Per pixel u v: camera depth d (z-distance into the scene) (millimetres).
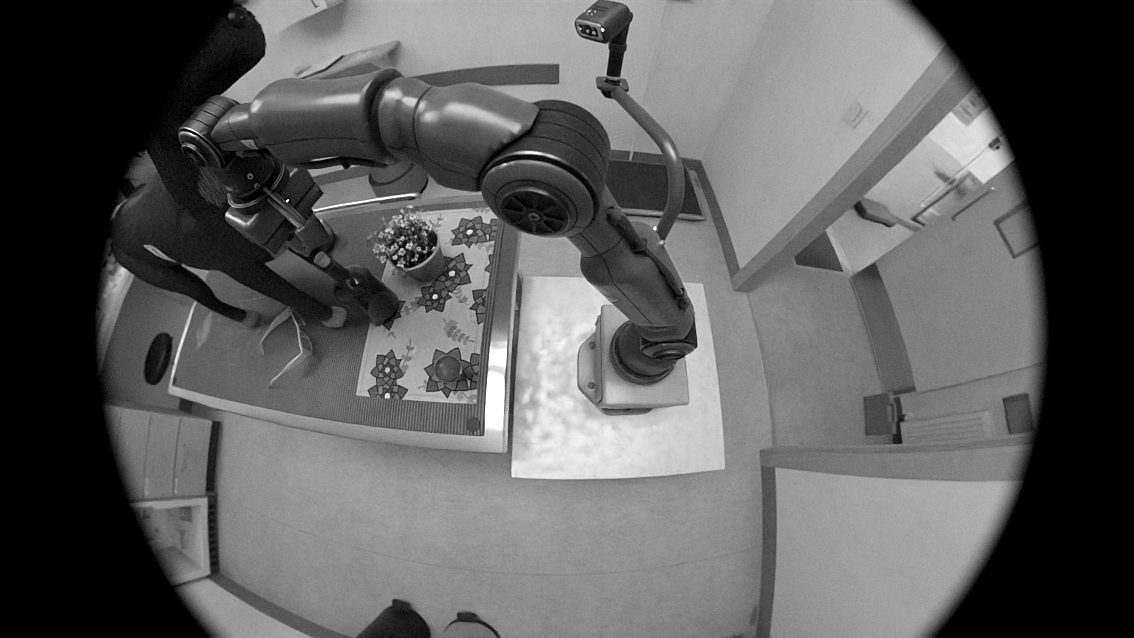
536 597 979
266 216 182
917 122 392
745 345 1438
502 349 505
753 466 1213
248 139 106
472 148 118
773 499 1070
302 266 549
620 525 1115
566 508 1136
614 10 271
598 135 137
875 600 425
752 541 1077
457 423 452
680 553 1067
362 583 917
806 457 919
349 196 1735
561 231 159
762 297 1553
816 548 749
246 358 458
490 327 514
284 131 101
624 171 1766
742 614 932
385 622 752
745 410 1313
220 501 918
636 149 1785
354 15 743
